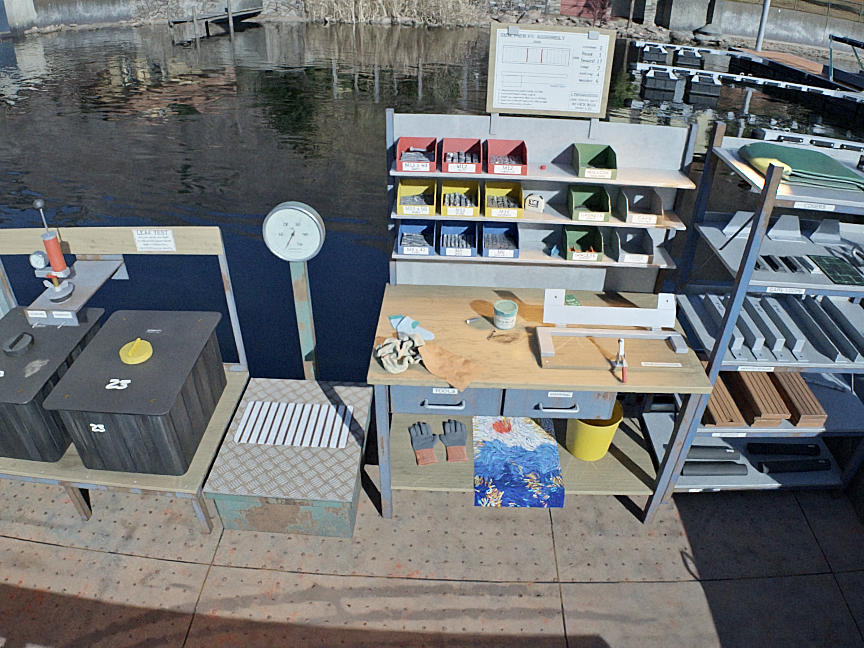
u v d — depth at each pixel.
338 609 2.281
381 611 2.279
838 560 2.412
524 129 2.293
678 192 2.390
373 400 3.344
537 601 2.320
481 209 2.396
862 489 2.603
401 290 2.672
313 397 2.903
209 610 2.246
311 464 2.537
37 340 2.583
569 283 2.683
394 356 2.227
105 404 2.232
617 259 2.428
